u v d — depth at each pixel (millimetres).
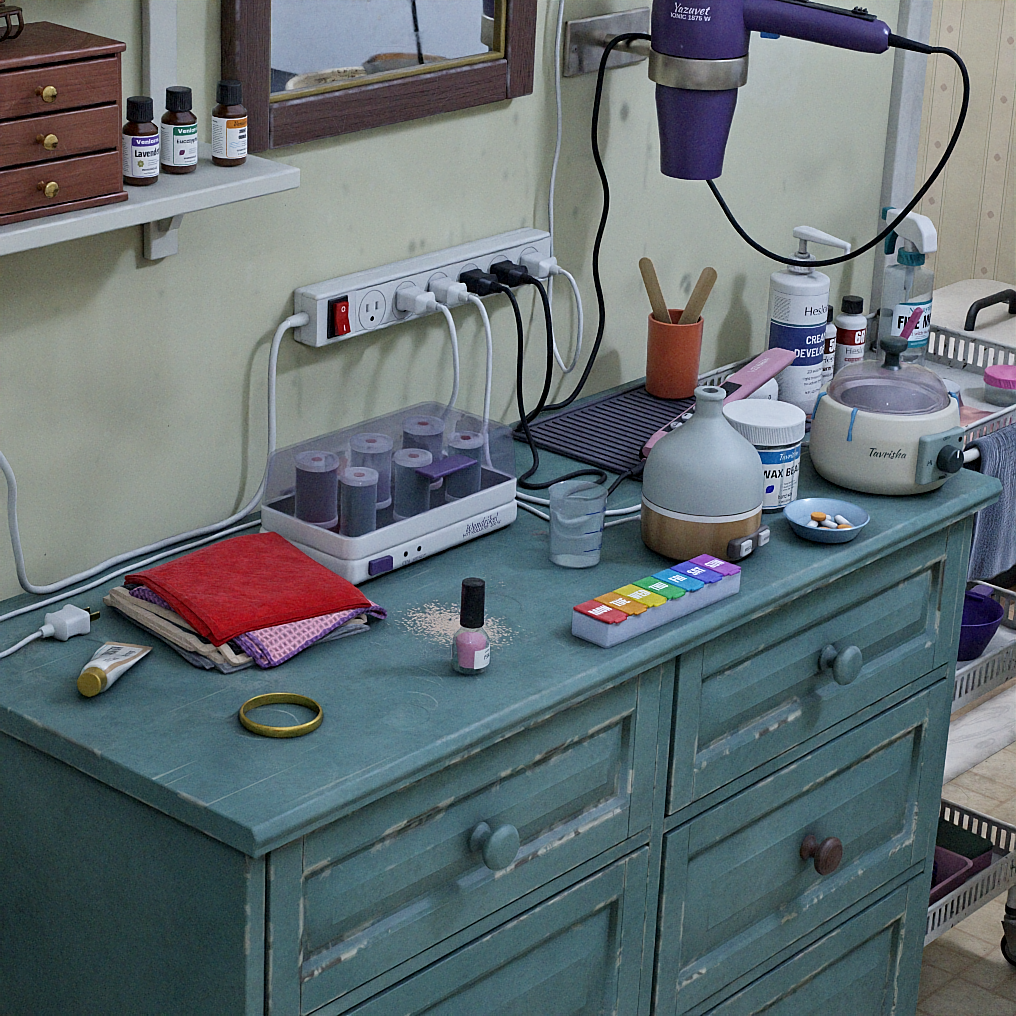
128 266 2279
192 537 2398
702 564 2327
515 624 2250
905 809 2729
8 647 2162
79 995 2113
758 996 2578
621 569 2375
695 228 2921
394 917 2088
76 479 2301
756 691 2416
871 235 3213
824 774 2557
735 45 2582
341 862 2018
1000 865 3214
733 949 2516
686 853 2396
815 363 2971
